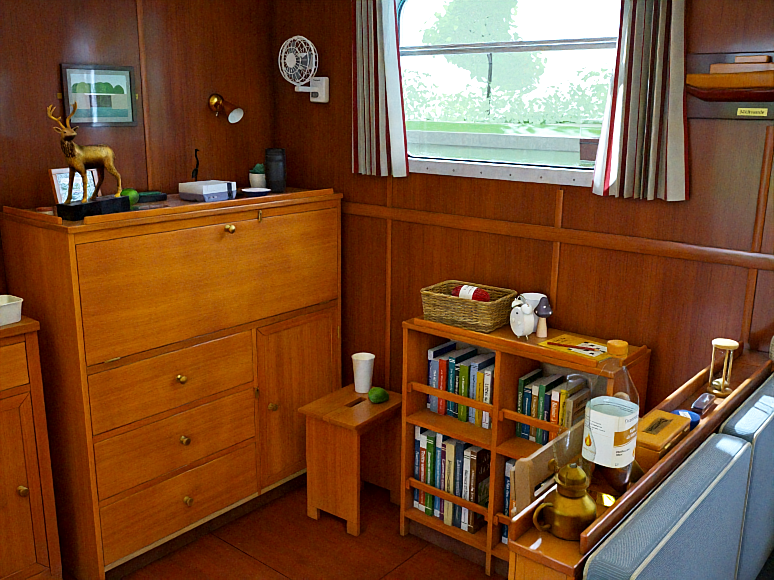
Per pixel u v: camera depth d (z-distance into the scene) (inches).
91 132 100.38
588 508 45.95
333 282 116.78
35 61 93.35
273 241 105.92
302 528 109.19
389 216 111.73
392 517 112.30
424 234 108.47
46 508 90.01
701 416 64.70
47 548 91.17
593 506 46.30
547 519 46.71
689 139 82.80
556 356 86.03
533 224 96.95
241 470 108.34
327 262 115.02
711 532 52.89
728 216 81.65
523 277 99.29
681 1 78.88
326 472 108.32
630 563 43.25
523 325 91.57
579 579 44.52
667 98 82.85
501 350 90.69
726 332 83.96
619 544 45.07
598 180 88.66
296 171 122.89
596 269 92.52
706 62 79.75
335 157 116.85
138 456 94.47
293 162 122.96
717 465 55.04
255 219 102.79
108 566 93.73
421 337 102.87
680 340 87.43
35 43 93.00
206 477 103.53
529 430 96.21
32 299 91.10
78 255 84.05
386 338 116.59
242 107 118.72
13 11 90.44
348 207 116.66
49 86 95.16
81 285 84.91
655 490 51.76
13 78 91.69
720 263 82.84
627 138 86.08
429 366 104.70
